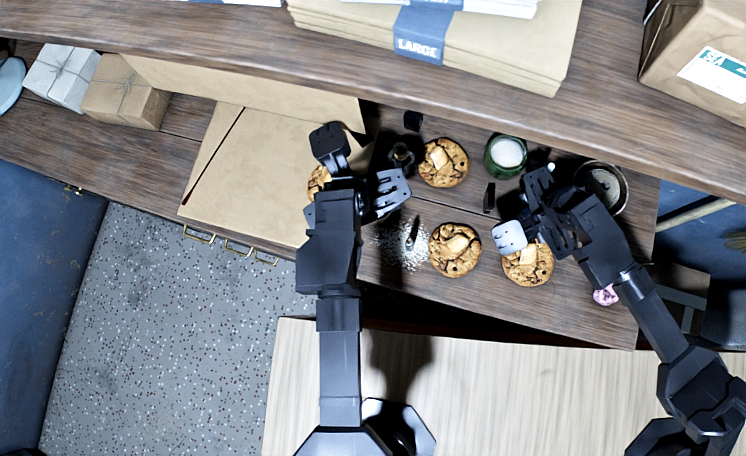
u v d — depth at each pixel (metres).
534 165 0.816
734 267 1.233
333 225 0.453
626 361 0.763
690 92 0.290
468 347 0.799
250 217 0.837
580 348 0.778
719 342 1.367
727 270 1.290
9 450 1.400
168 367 1.620
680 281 1.321
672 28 0.260
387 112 0.867
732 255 1.131
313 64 0.338
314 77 0.335
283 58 0.342
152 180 0.876
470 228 0.785
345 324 0.425
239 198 0.848
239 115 0.885
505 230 0.622
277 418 0.793
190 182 0.867
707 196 0.834
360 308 0.442
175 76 0.579
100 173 0.894
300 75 0.338
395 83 0.327
